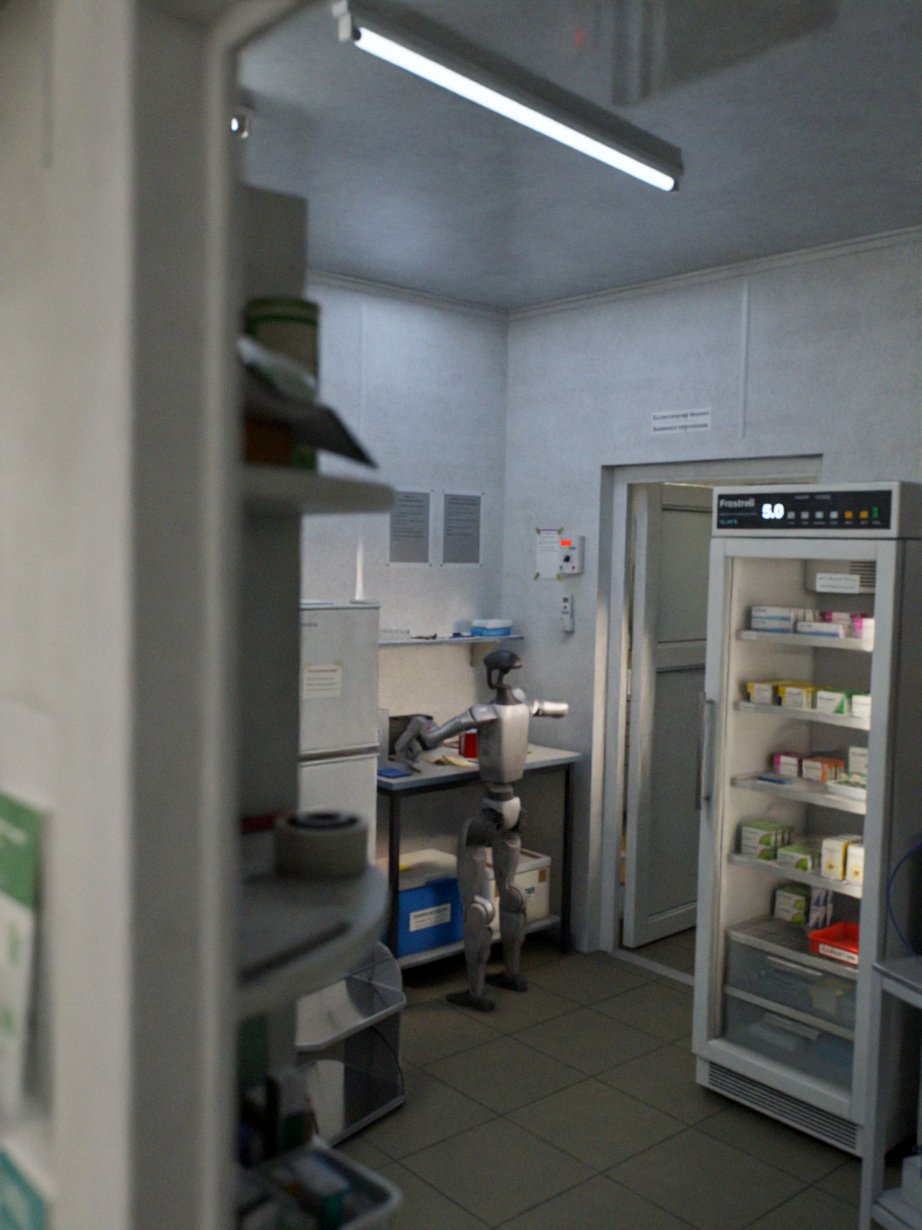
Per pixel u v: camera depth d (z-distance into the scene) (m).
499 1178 3.057
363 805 3.858
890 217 3.507
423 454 4.756
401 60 2.312
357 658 3.801
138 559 0.616
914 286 3.611
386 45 2.271
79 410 0.670
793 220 3.561
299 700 1.351
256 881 1.100
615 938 4.810
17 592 0.840
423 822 4.890
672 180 3.108
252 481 0.807
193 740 0.645
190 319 0.627
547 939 4.937
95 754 0.650
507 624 4.935
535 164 3.093
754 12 2.198
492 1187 3.014
